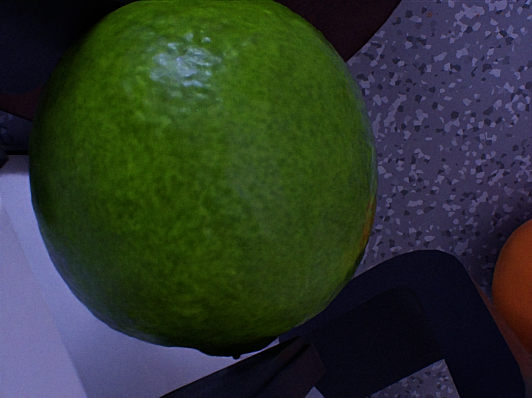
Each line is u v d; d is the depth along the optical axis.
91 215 0.101
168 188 0.097
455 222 0.295
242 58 0.100
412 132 0.278
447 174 0.286
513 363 0.175
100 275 0.105
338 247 0.106
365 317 0.237
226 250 0.098
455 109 0.274
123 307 0.106
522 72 0.269
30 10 0.107
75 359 0.161
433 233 0.296
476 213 0.293
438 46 0.264
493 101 0.274
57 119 0.105
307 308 0.110
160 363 0.177
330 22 0.222
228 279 0.100
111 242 0.101
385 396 0.331
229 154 0.096
